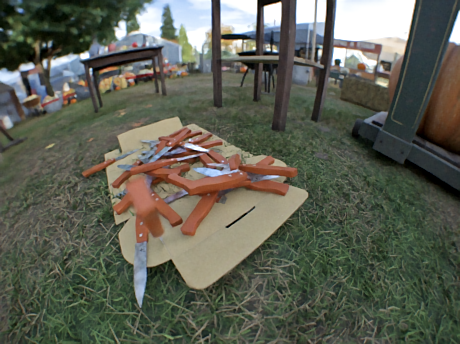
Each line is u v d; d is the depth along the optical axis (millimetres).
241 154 492
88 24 3484
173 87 2296
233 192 331
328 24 505
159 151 432
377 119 536
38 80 3416
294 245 246
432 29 151
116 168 431
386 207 282
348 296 161
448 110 256
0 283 106
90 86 1082
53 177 387
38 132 1065
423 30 171
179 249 216
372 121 518
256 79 1067
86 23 3486
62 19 2499
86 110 1545
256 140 568
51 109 2723
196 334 137
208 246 216
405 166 448
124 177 380
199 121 754
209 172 353
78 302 138
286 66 489
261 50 935
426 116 351
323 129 704
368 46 2019
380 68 2894
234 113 819
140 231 231
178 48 13813
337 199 329
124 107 1254
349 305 142
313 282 186
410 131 319
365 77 2282
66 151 571
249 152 499
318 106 764
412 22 183
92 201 317
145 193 79
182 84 2640
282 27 421
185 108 1003
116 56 1093
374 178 374
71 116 1418
